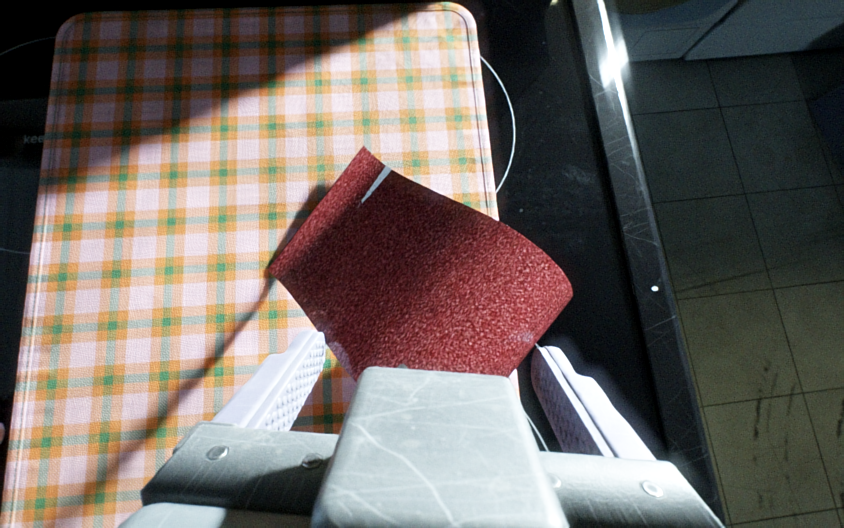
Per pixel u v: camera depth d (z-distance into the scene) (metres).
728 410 1.110
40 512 0.190
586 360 0.217
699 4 1.071
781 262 1.202
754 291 1.181
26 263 0.215
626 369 0.217
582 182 0.237
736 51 1.285
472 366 0.151
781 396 1.124
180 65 0.238
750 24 1.163
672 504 0.072
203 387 0.203
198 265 0.216
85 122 0.229
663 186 1.235
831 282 1.196
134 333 0.207
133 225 0.218
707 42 1.221
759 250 1.207
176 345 0.207
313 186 0.227
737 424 1.104
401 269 0.176
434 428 0.057
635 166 0.239
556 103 0.247
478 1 0.259
